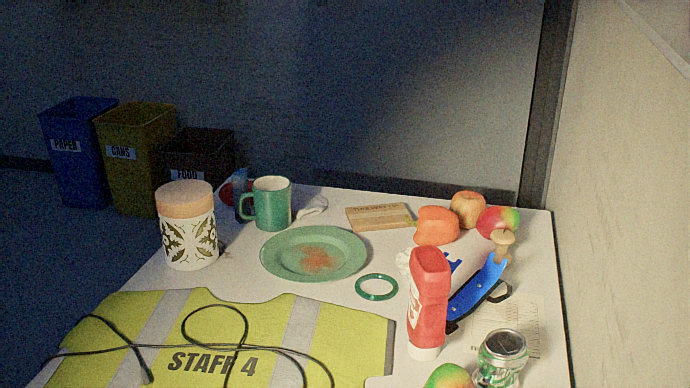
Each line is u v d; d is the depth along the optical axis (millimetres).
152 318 992
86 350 921
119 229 2723
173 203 1056
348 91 2530
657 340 538
